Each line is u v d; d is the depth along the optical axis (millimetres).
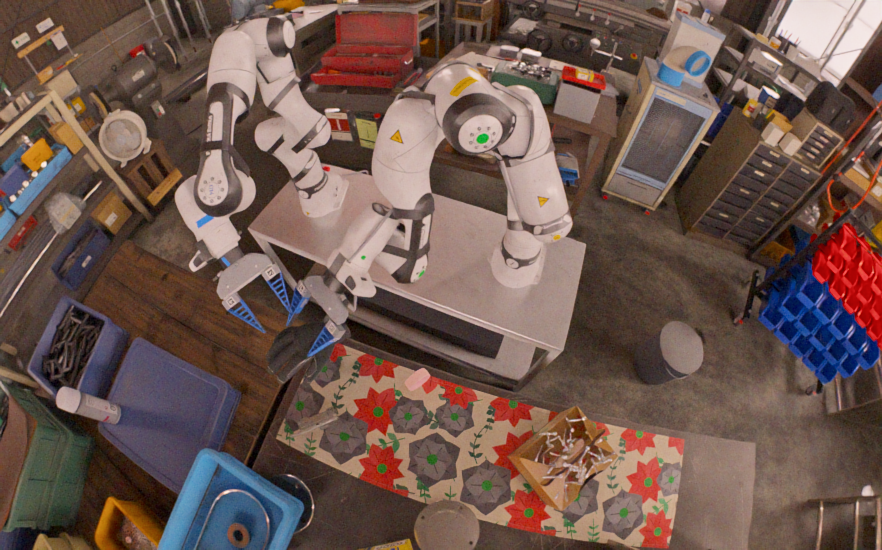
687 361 1270
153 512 587
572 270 1053
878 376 1308
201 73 3185
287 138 853
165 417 675
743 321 1563
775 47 1172
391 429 811
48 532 428
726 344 1597
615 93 1450
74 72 3174
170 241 1878
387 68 1801
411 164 539
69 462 530
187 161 2366
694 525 644
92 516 523
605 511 694
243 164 574
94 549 466
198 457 565
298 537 637
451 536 652
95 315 776
